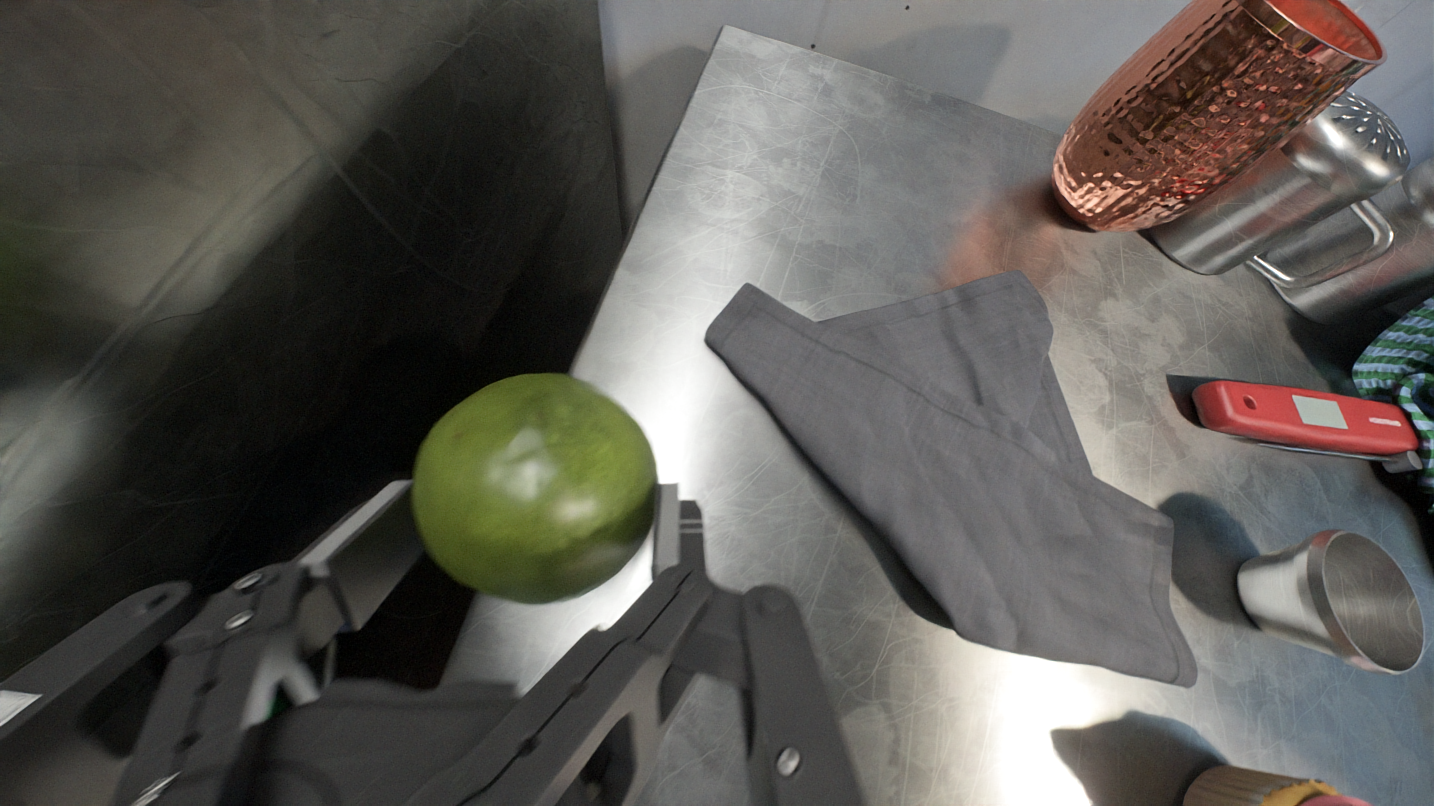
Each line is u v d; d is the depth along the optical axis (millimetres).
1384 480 229
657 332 199
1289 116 173
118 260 93
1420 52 220
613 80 370
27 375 83
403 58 154
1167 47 189
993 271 242
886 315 217
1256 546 202
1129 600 178
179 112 97
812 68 287
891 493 168
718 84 268
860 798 54
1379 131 188
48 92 75
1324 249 249
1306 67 158
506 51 208
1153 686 171
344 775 53
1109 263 259
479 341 262
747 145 252
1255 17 159
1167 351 240
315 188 136
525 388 113
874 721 154
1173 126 193
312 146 131
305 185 133
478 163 214
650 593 85
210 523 131
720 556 168
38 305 82
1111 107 212
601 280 467
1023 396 197
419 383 217
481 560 99
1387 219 204
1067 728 161
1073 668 170
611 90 379
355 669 224
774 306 211
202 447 123
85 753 60
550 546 99
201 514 127
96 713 108
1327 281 250
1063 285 246
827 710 65
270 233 126
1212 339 249
